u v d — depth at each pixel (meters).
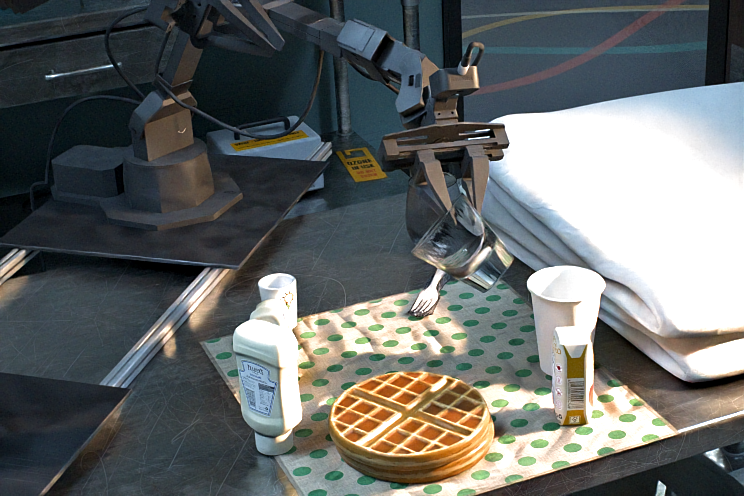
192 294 1.882
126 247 2.011
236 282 1.953
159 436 1.613
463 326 1.804
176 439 1.605
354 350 1.764
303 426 1.614
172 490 1.516
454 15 4.257
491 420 1.569
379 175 3.866
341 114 4.135
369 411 1.565
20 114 3.867
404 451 1.490
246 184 2.195
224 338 1.809
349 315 1.847
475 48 5.671
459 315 1.831
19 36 3.104
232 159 2.292
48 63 3.160
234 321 1.851
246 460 1.560
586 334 1.558
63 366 1.769
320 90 4.192
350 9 4.130
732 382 1.651
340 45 1.719
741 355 1.643
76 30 3.149
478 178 1.618
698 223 1.909
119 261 2.033
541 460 1.528
